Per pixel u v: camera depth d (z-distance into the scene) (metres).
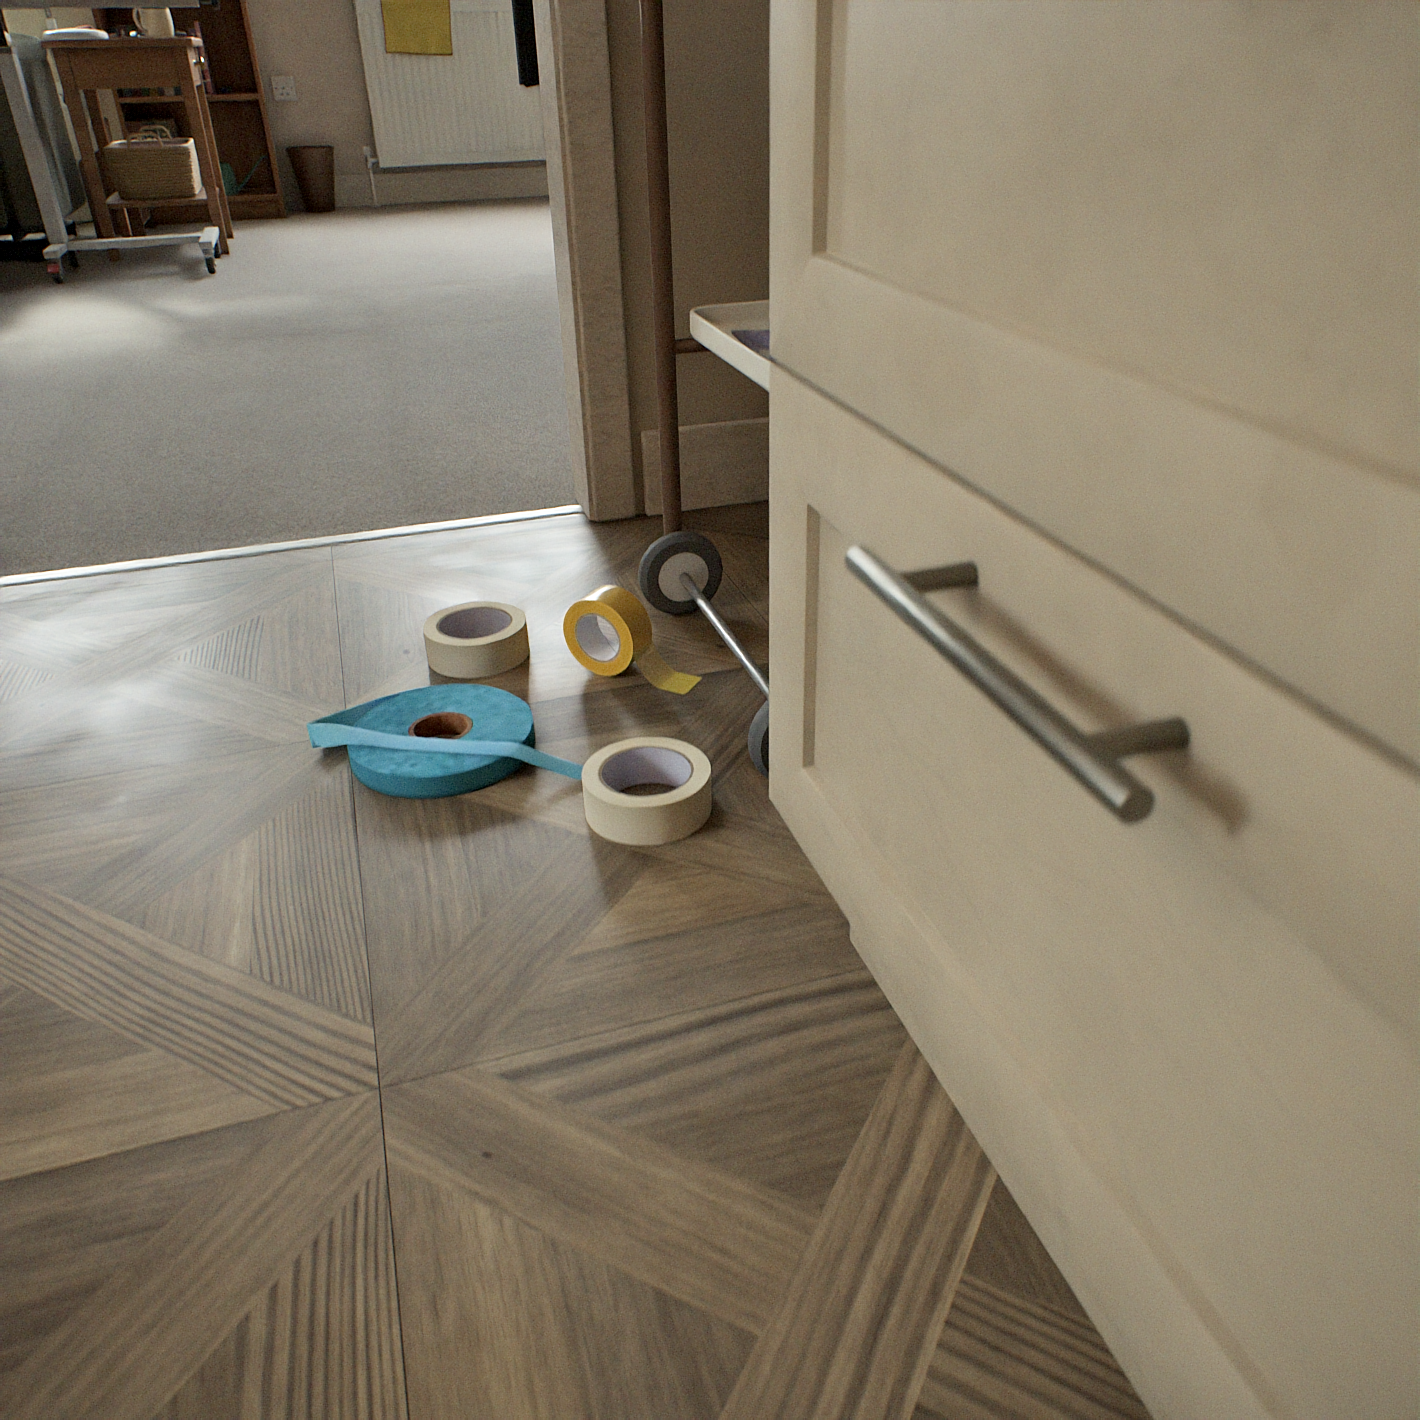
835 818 0.656
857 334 0.519
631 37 1.370
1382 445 0.272
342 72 4.752
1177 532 0.336
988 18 0.394
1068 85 0.359
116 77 3.542
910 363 0.476
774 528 0.671
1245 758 0.324
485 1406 0.572
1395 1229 0.310
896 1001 0.794
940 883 0.551
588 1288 0.625
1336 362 0.280
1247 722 0.321
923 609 0.415
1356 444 0.279
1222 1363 0.385
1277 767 0.313
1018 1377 0.580
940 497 0.471
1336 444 0.284
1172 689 0.350
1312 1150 0.336
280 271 3.538
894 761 0.579
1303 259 0.285
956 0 0.411
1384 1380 0.324
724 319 1.225
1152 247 0.336
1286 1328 0.361
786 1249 0.643
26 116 3.304
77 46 3.457
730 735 1.122
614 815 0.961
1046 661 0.415
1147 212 0.335
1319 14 0.268
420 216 4.639
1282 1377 0.367
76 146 4.591
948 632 0.399
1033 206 0.388
